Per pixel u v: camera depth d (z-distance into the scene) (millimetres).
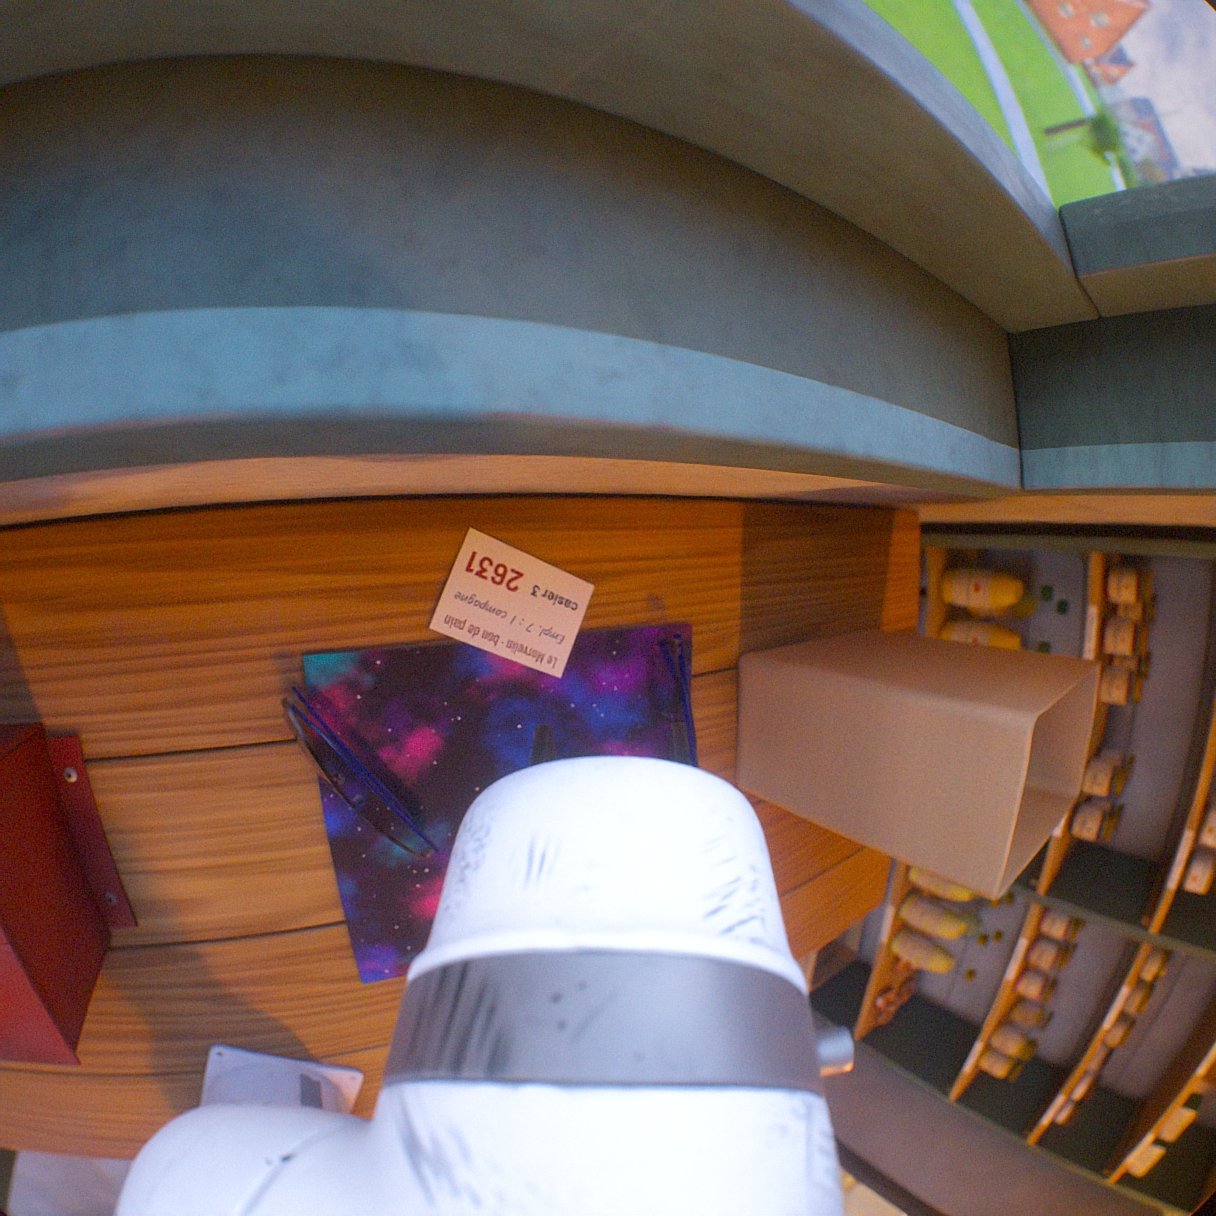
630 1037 57
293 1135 53
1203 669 781
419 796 350
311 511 308
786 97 86
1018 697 294
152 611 263
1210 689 762
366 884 334
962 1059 1116
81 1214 545
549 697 392
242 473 193
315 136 73
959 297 183
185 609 274
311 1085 290
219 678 287
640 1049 56
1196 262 94
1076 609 1088
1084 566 1061
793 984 75
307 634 312
